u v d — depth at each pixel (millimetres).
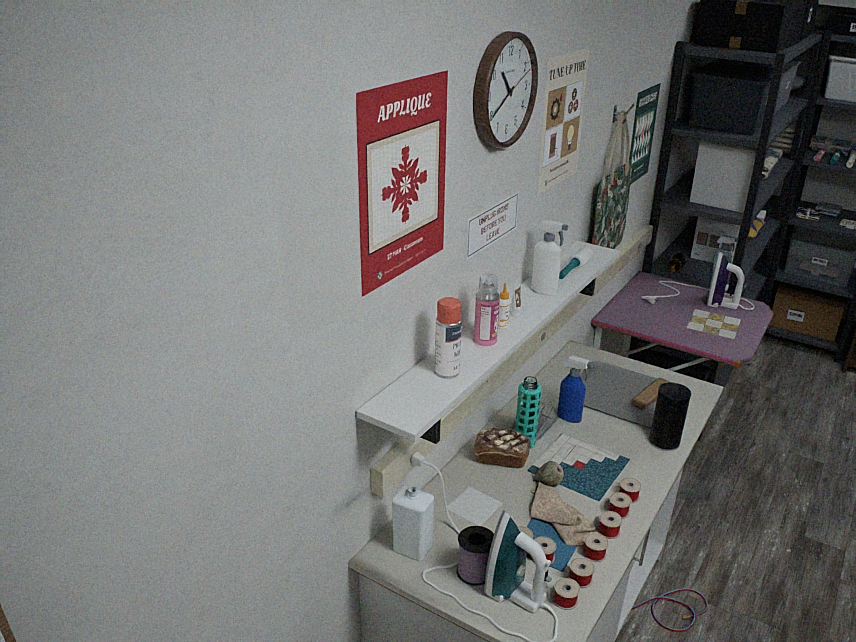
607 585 1855
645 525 2051
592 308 3134
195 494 1356
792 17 3172
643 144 3124
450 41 1661
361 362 1717
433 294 1920
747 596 2937
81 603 1186
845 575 3029
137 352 1153
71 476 1106
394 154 1598
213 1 1087
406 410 1752
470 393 2197
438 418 1748
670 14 2977
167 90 1065
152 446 1233
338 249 1525
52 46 898
